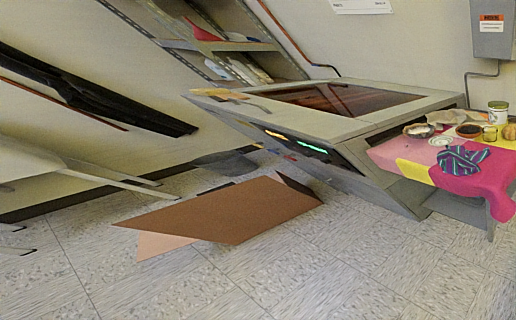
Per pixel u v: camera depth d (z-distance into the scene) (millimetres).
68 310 774
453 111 882
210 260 965
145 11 1202
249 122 666
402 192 869
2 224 1027
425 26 822
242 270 930
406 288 890
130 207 1233
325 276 921
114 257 960
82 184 1231
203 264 947
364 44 1037
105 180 1061
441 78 1021
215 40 1269
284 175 1254
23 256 948
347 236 1112
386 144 639
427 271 959
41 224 1104
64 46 1052
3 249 907
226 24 1390
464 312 819
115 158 1293
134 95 1270
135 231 1088
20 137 1041
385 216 1249
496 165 552
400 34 901
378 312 807
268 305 814
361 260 994
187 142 1525
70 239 1033
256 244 1048
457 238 1128
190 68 1383
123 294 828
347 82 1151
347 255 1014
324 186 1478
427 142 663
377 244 1076
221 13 1306
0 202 1056
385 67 1117
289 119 604
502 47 664
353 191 1158
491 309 831
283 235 1102
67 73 1061
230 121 830
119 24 1151
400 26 868
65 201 1203
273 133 655
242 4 1121
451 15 746
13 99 998
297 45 1268
